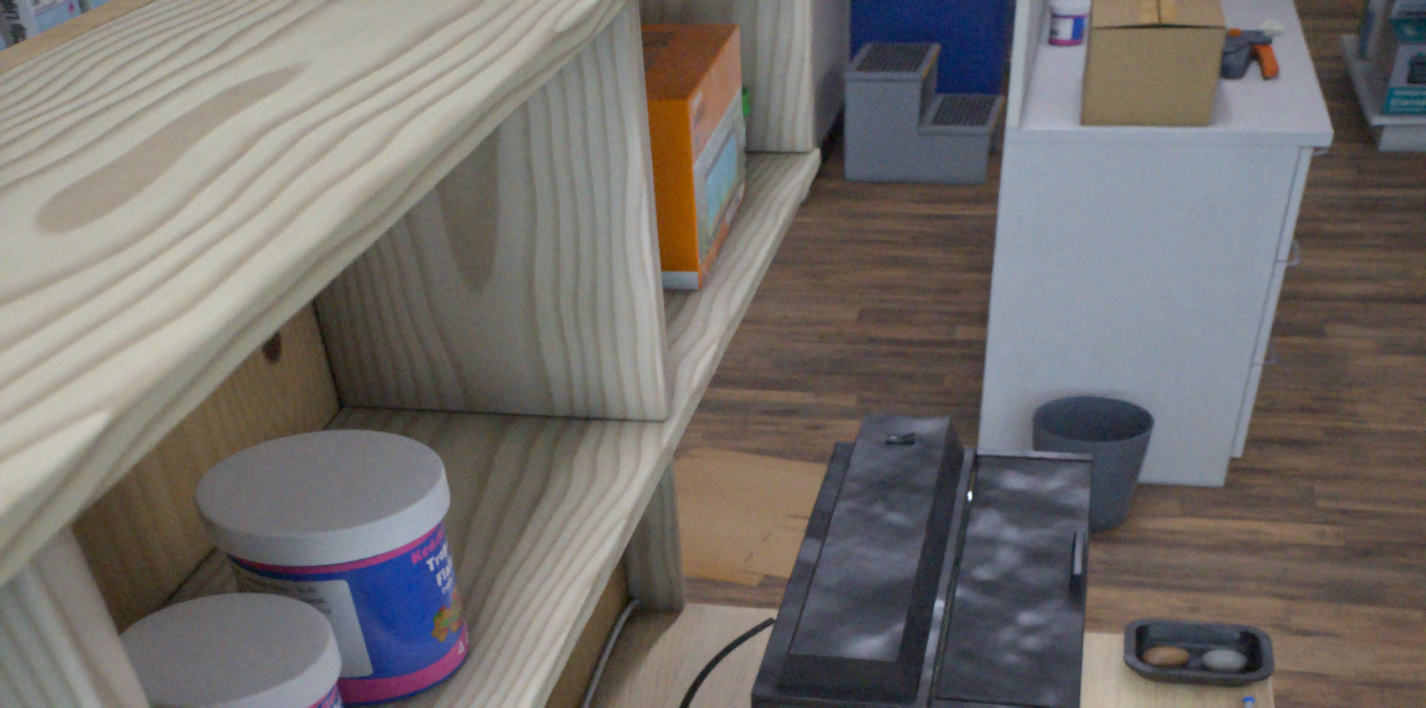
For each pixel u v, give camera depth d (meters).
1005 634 1.171
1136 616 2.883
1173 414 3.151
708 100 0.996
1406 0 4.902
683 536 3.196
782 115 1.228
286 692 0.547
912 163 4.836
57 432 0.334
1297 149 2.727
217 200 0.454
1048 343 3.092
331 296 0.854
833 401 3.669
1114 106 2.754
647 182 0.774
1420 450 3.339
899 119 4.746
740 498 3.313
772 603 2.979
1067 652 1.148
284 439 0.660
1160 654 1.499
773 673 1.144
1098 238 2.915
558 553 0.764
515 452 0.853
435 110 0.518
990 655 1.150
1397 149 4.901
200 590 0.752
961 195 4.774
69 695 0.356
